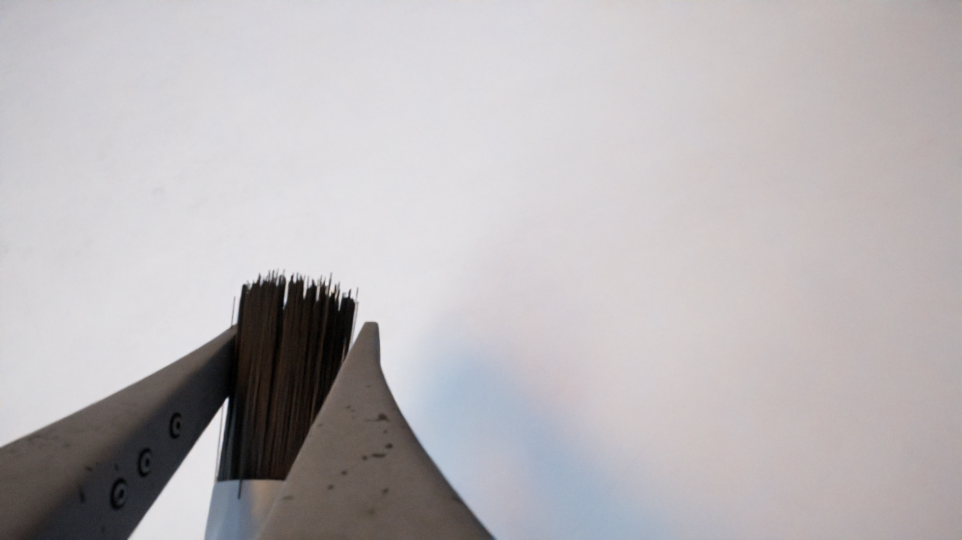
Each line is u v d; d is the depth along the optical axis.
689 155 0.271
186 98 0.357
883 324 0.222
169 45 0.382
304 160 0.316
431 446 0.237
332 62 0.345
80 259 0.317
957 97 0.256
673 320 0.239
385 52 0.340
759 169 0.260
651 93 0.290
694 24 0.303
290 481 0.098
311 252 0.289
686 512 0.209
